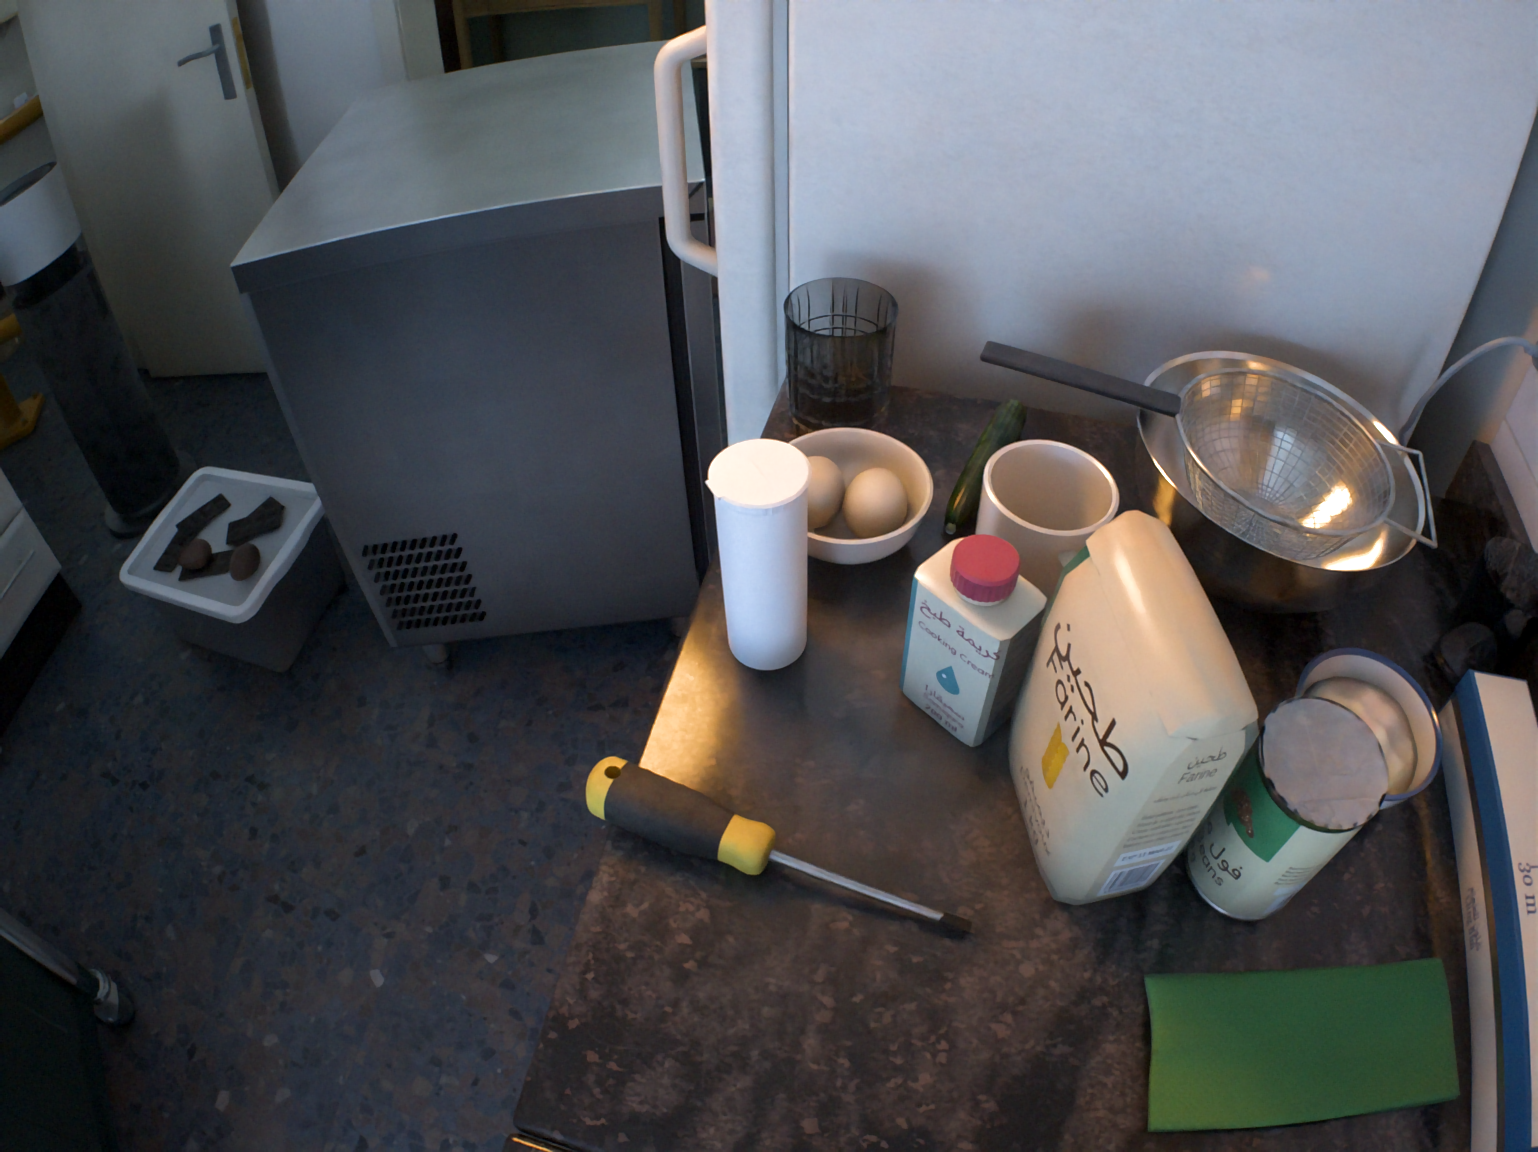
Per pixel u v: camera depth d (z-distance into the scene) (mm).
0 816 1336
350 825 1428
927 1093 395
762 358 798
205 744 1511
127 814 1390
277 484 1658
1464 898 439
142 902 1276
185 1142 1005
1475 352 519
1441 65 452
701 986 431
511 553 1414
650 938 447
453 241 1008
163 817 1396
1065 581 411
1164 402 575
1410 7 431
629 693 1632
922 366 768
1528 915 377
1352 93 496
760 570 492
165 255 1993
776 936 450
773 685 553
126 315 2152
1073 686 400
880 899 453
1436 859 464
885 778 512
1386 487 543
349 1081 1132
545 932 1330
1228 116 541
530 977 1279
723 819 465
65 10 1365
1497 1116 328
